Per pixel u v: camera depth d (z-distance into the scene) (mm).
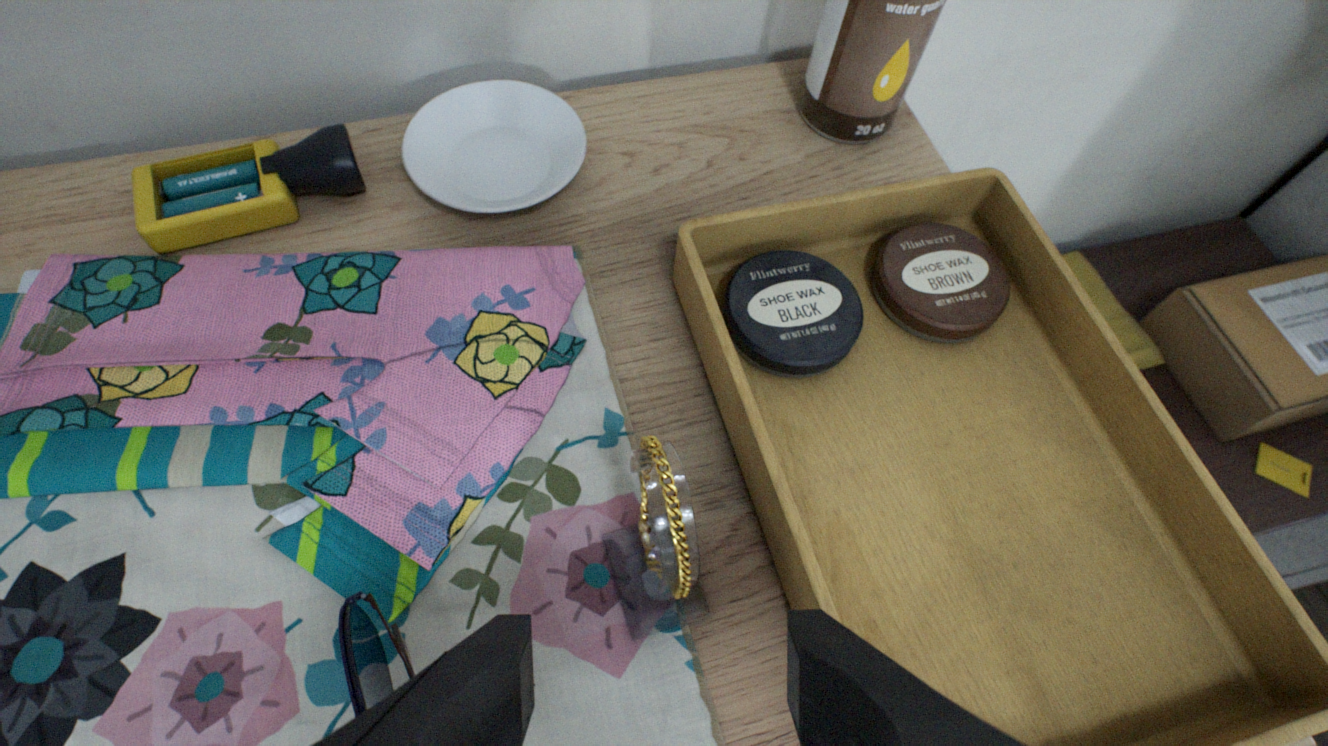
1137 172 833
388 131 459
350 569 321
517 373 365
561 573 331
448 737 146
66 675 298
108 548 323
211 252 405
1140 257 917
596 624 321
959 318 386
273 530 332
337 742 134
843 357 379
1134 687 318
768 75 508
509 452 350
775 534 325
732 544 344
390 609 311
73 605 311
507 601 323
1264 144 860
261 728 293
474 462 344
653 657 316
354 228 420
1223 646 330
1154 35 637
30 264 394
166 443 343
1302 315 789
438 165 432
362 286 383
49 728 289
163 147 463
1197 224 997
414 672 287
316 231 417
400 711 144
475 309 380
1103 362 367
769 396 377
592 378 381
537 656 313
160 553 324
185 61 420
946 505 354
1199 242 936
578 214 435
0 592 312
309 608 316
